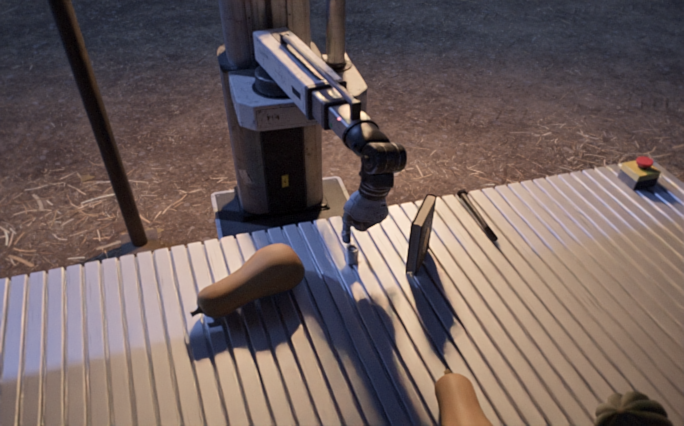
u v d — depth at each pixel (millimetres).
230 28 1717
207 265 1413
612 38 4058
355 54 3840
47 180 2781
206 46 3918
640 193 1620
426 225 1301
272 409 1108
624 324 1269
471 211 1539
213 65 3706
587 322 1273
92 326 1256
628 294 1344
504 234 1492
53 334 1239
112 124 3158
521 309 1300
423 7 4469
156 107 3305
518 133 3123
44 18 4260
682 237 1484
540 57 3824
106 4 4470
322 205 2244
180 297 1335
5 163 2884
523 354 1213
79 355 1199
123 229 2515
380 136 1262
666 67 3726
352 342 1238
